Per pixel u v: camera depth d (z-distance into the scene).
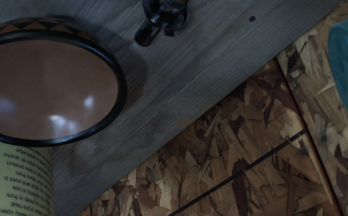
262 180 0.408
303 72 0.400
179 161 0.515
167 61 0.399
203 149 0.487
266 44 0.408
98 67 0.332
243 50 0.409
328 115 0.366
